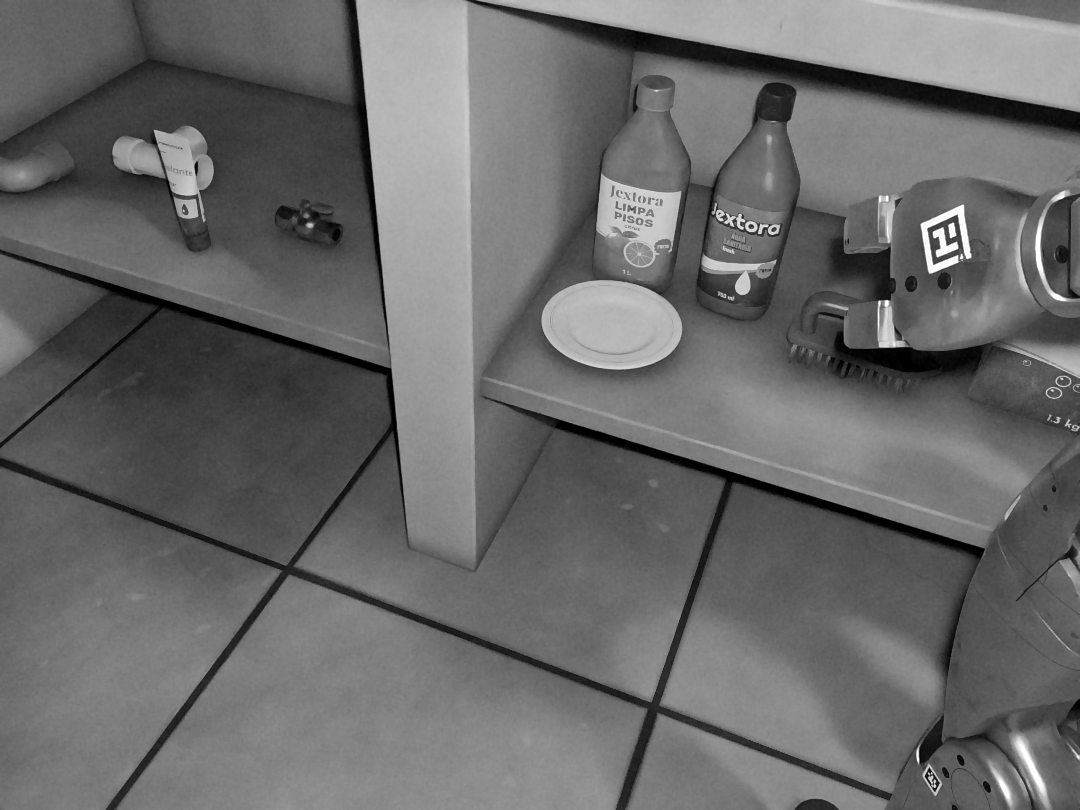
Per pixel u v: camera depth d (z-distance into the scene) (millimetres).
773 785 1031
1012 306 429
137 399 1440
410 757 1040
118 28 1483
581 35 1005
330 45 1409
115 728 1055
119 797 1003
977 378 987
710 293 1089
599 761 1045
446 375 998
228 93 1475
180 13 1477
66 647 1126
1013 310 431
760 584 1226
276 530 1264
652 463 1378
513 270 1013
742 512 1315
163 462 1347
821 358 1050
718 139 1270
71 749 1036
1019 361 952
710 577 1231
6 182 1211
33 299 1475
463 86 767
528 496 1323
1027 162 1139
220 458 1356
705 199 1291
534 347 1048
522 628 1166
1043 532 540
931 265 462
